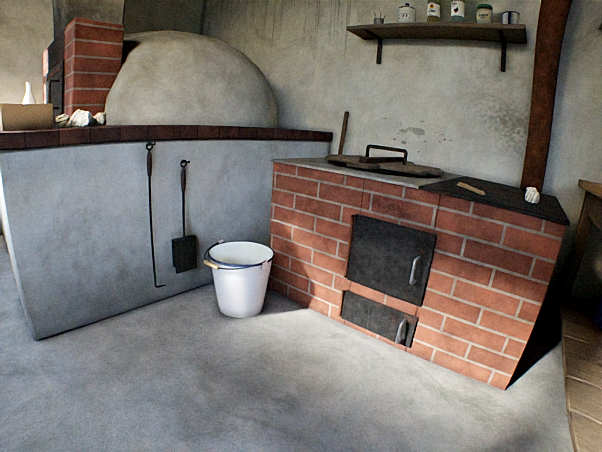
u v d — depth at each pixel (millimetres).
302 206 1466
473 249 1026
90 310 1201
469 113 1612
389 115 1919
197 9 2766
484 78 1511
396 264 1212
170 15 2583
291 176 1475
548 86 1191
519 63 1367
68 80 1245
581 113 1226
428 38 1646
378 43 1832
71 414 767
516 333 957
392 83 1860
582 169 1273
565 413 863
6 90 1791
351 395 1017
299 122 2359
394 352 1254
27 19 1771
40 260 1001
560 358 1151
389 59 1835
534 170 1318
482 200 971
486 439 797
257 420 888
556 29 1112
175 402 910
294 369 1131
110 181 1166
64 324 1114
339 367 1156
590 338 940
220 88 1543
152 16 2457
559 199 1379
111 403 847
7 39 1725
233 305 1397
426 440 820
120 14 1475
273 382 1057
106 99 1347
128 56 1377
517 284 940
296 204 1486
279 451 783
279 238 1592
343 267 1384
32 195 935
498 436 802
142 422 806
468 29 1348
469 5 1445
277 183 1536
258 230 1887
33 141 884
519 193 1273
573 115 1252
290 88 2350
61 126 1113
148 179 1265
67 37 1214
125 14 2268
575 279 1369
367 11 1841
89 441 699
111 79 1336
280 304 1568
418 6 1631
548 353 1194
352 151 2131
